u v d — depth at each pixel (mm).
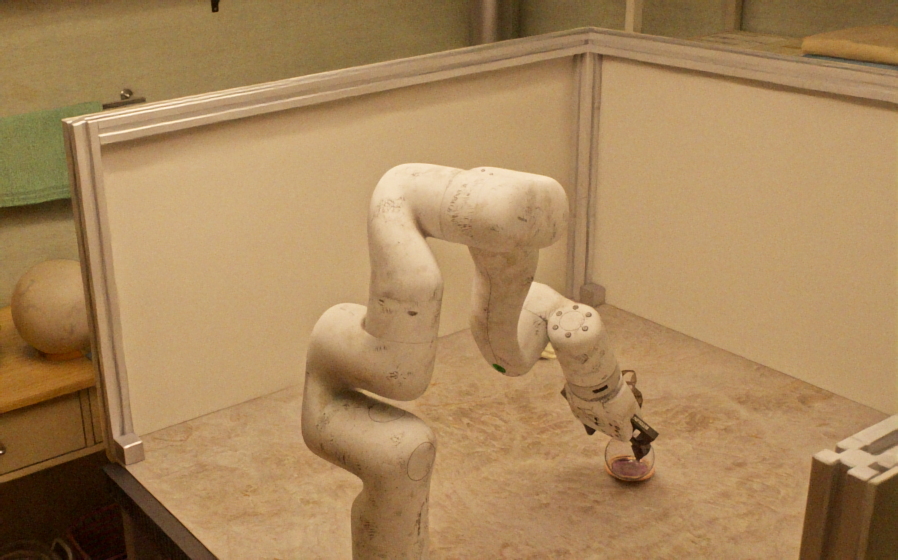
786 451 1838
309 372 1387
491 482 1801
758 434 1893
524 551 1627
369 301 1316
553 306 1574
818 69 1838
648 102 2205
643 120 2227
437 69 2075
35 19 2522
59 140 2539
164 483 1852
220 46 2786
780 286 2052
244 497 1800
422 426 1336
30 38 2528
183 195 1908
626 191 2310
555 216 1345
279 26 2858
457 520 1708
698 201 2162
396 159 2126
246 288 2032
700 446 1868
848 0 2419
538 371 2154
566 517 1700
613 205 2350
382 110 2075
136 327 1935
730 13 2637
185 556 1682
